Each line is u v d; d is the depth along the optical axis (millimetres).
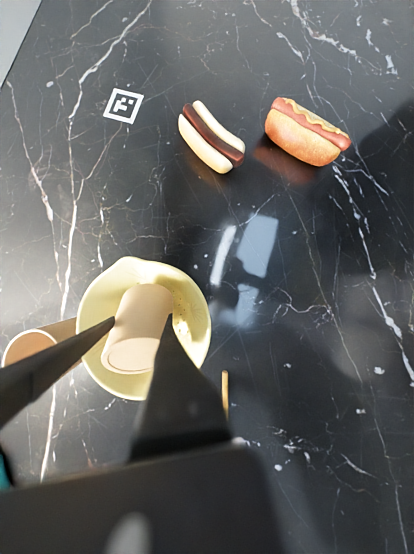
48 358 80
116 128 288
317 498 216
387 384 226
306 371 233
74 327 203
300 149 241
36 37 317
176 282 212
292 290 245
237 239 257
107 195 276
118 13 314
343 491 216
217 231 260
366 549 208
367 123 267
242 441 228
